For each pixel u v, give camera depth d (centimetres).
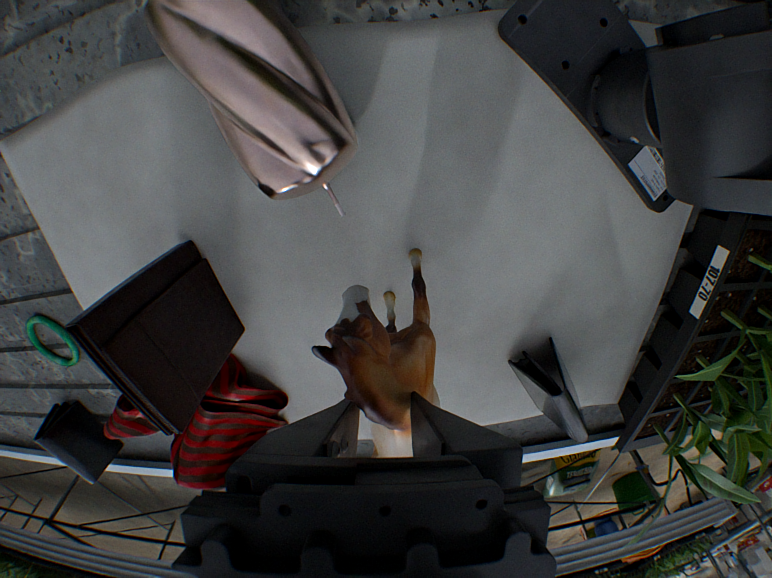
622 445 37.0
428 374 17.0
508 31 15.2
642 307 30.5
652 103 13.3
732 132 8.3
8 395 27.6
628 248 26.1
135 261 21.0
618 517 355.1
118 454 36.7
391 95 17.6
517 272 26.4
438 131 19.3
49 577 95.1
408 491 5.6
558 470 186.8
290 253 23.0
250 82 11.1
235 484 5.9
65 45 11.2
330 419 9.8
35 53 10.7
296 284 24.6
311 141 13.3
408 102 18.0
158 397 15.5
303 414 34.2
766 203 8.8
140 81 14.0
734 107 7.8
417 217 22.7
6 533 95.6
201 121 16.5
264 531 5.0
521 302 28.3
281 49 11.4
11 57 10.1
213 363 21.2
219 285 23.4
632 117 14.7
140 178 17.6
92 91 13.4
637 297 29.6
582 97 17.8
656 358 33.8
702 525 127.8
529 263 26.0
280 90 11.8
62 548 101.5
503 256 25.4
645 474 175.2
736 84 7.3
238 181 19.2
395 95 17.7
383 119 18.4
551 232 24.5
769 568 330.3
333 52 15.6
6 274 18.7
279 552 5.0
